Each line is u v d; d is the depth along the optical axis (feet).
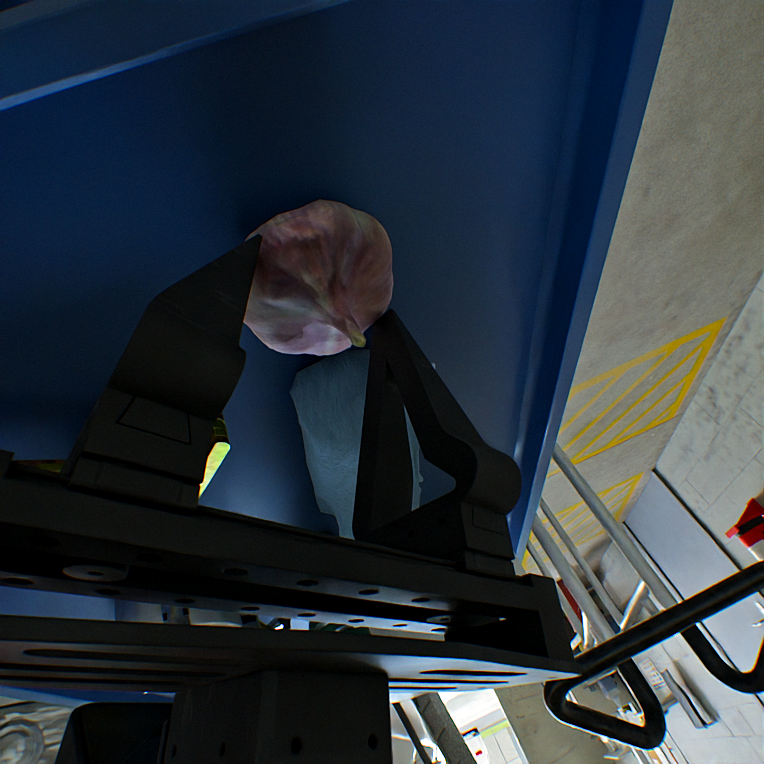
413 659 0.262
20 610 0.945
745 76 3.886
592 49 0.536
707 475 9.022
